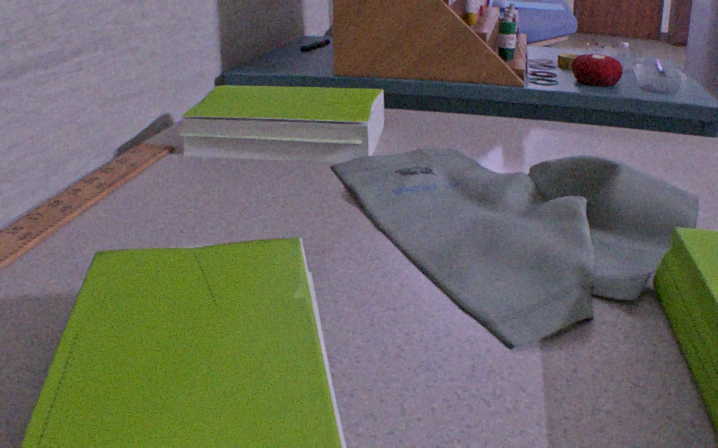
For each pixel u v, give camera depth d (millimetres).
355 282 370
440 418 263
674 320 308
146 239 424
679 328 299
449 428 257
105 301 274
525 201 462
